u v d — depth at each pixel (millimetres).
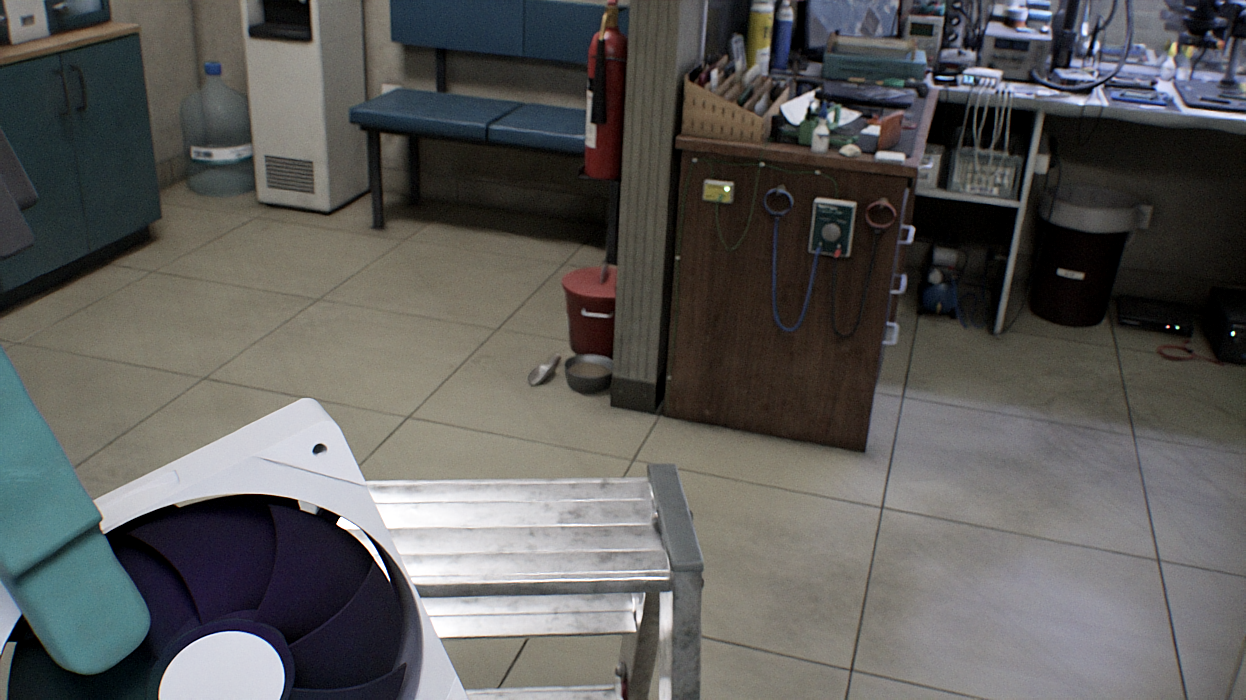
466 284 3871
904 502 2764
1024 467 2940
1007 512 2745
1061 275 3718
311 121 4274
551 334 3540
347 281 3846
